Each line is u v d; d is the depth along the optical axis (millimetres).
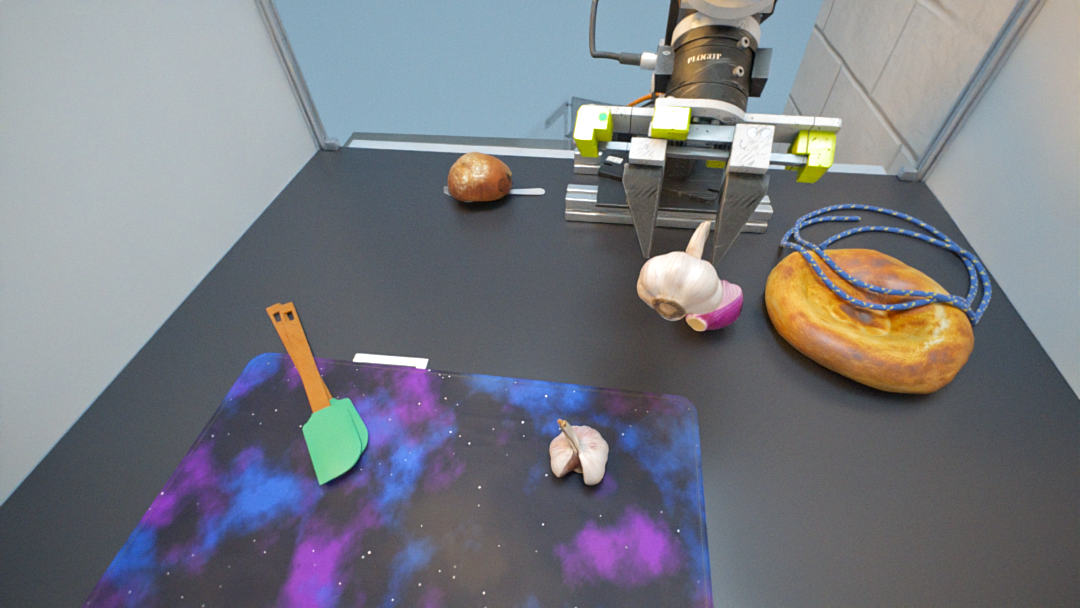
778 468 457
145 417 512
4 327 443
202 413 514
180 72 598
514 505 438
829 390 513
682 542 413
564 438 444
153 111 568
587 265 657
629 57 320
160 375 549
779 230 697
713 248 314
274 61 759
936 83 842
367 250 690
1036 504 428
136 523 437
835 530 418
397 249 690
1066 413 488
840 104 1185
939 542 409
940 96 830
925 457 460
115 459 480
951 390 509
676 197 681
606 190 697
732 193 303
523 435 485
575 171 809
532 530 423
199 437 493
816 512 428
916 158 881
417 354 560
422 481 455
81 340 511
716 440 478
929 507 429
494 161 725
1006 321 571
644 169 315
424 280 645
